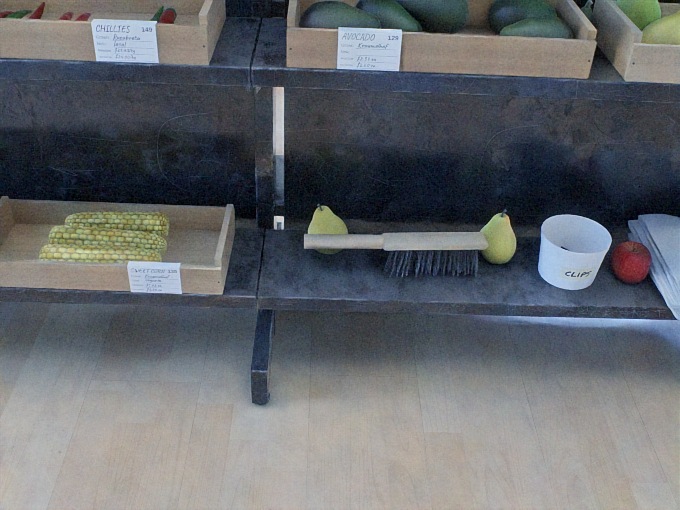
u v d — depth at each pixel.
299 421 1.310
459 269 1.243
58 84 1.209
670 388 1.408
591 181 1.319
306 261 1.260
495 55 0.959
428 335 1.500
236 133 1.262
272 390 1.365
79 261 1.165
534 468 1.249
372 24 0.969
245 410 1.325
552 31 0.959
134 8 1.084
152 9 1.085
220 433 1.281
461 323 1.533
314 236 1.191
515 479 1.229
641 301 1.211
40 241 1.262
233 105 1.232
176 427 1.288
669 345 1.504
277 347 1.455
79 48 0.950
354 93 1.221
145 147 1.276
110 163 1.294
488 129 1.260
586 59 0.962
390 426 1.309
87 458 1.228
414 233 1.217
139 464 1.223
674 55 0.957
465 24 1.053
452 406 1.352
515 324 1.537
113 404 1.323
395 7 1.000
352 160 1.293
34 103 1.228
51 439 1.255
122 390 1.350
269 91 1.182
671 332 1.536
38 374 1.372
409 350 1.464
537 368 1.438
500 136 1.268
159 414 1.309
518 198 1.339
